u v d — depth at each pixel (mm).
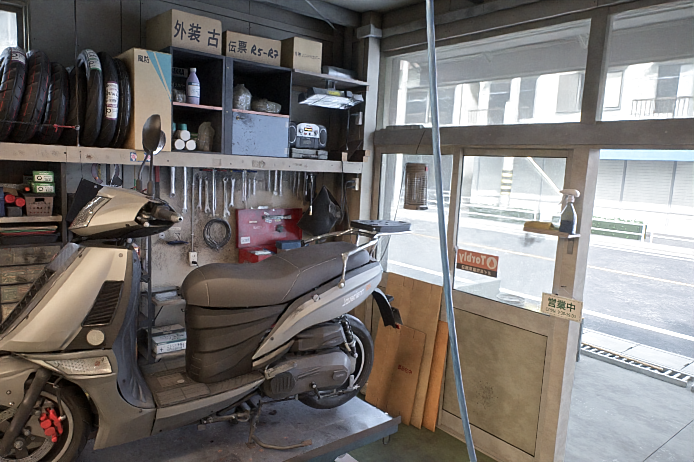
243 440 2202
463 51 3456
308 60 3197
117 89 2463
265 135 3061
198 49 2780
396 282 3535
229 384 2010
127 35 2897
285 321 2083
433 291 3273
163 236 3175
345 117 3891
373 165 3677
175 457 2053
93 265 1679
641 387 4106
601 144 2402
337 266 2213
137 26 2924
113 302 1708
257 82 3434
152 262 3170
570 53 3510
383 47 3535
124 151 2563
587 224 2554
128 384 1789
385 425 2367
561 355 2621
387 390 3482
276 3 3107
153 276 3187
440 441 3138
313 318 2145
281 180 3683
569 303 2543
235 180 3452
